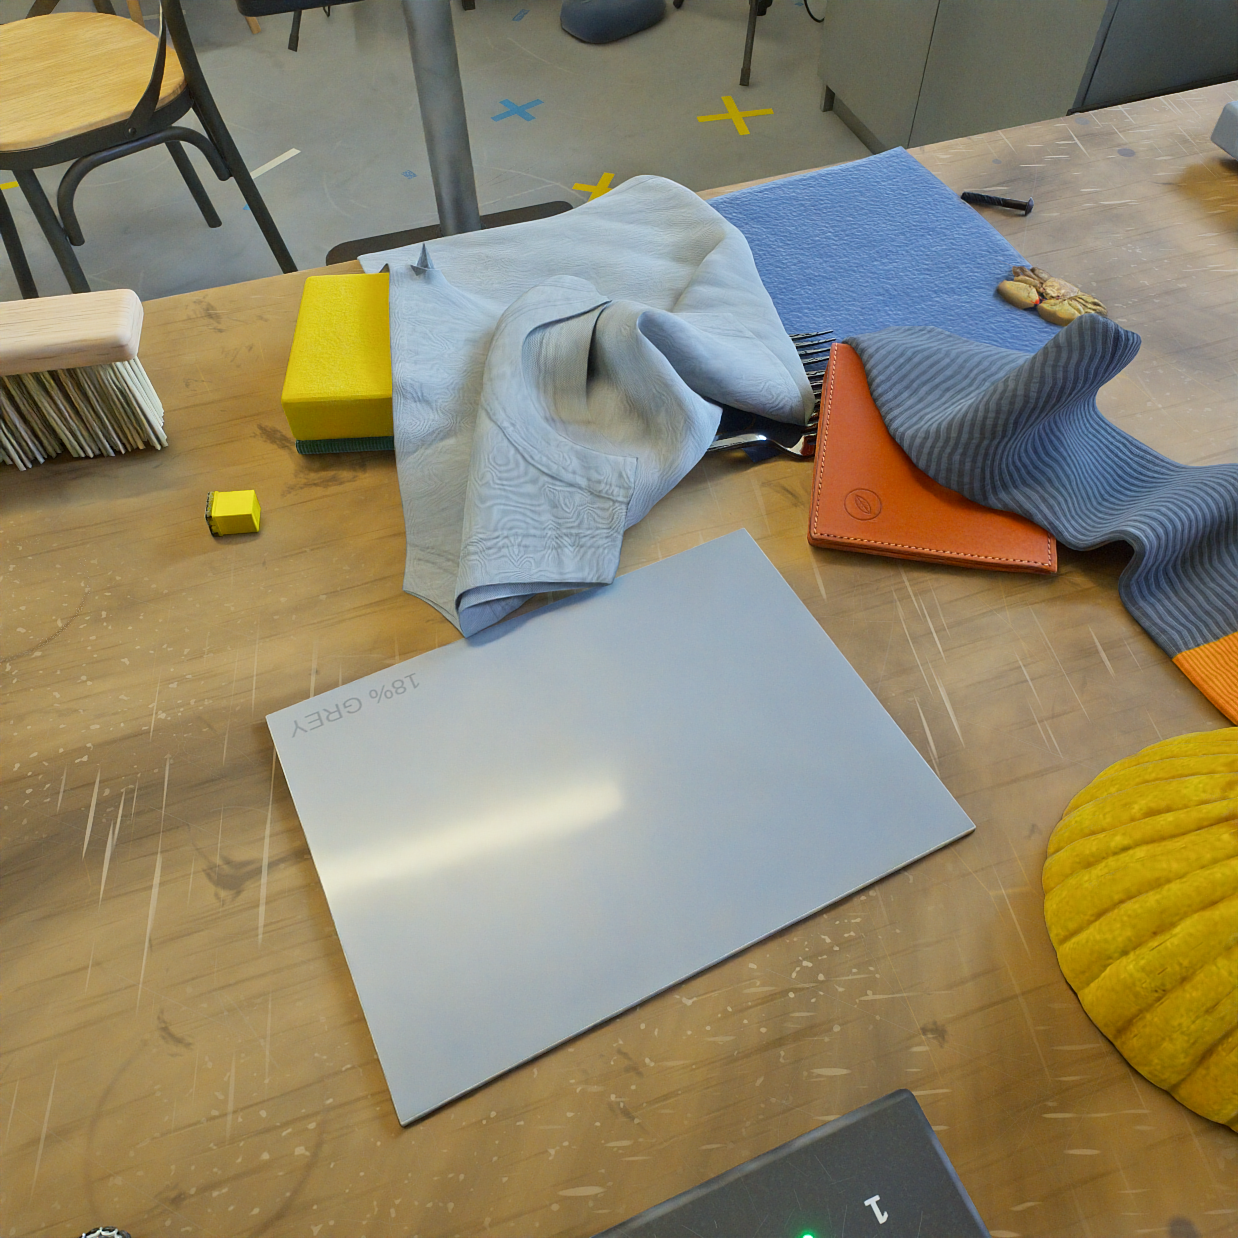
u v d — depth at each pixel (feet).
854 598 1.323
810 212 1.857
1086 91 5.304
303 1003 1.025
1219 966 0.879
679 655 1.260
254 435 1.527
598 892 1.078
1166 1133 0.943
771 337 1.561
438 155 5.447
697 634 1.279
